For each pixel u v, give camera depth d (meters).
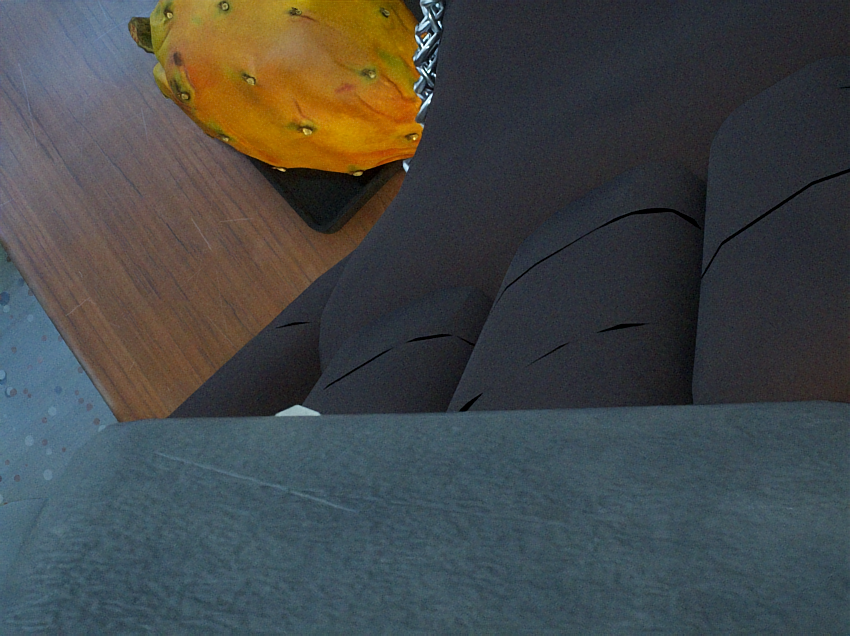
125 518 0.054
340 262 0.281
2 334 1.426
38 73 0.590
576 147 0.231
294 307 0.269
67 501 0.057
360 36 0.495
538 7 0.310
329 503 0.055
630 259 0.184
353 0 0.498
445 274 0.234
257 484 0.057
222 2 0.496
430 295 0.232
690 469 0.057
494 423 0.063
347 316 0.245
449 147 0.295
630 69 0.247
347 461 0.059
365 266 0.252
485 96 0.303
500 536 0.052
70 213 0.581
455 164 0.274
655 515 0.054
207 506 0.055
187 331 0.566
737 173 0.188
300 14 0.492
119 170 0.578
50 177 0.585
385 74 0.499
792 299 0.137
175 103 0.574
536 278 0.198
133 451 0.061
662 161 0.221
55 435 1.405
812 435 0.060
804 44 0.217
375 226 0.284
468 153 0.274
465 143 0.287
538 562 0.050
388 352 0.215
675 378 0.154
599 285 0.179
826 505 0.054
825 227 0.149
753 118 0.207
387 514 0.054
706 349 0.143
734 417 0.063
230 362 0.258
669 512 0.054
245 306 0.561
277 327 0.276
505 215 0.232
